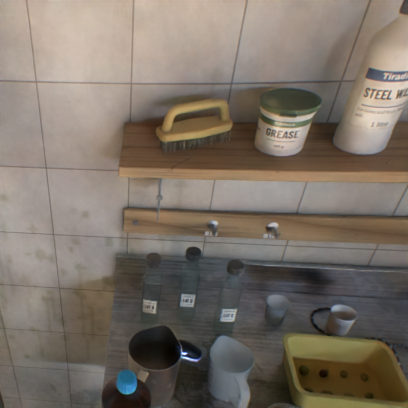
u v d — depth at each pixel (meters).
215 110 0.997
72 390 1.739
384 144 0.873
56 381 1.713
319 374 1.062
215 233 1.108
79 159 1.108
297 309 1.226
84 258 1.309
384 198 1.088
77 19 0.917
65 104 1.026
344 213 1.123
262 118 0.877
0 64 0.989
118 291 1.293
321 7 0.864
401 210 1.103
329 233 1.142
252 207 1.139
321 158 0.879
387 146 0.900
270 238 1.170
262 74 0.942
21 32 0.944
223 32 0.902
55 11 0.913
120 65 0.960
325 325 1.184
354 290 1.244
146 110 1.013
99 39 0.934
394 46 0.771
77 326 1.501
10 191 1.191
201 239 1.218
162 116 1.017
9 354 1.640
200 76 0.956
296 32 0.891
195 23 0.898
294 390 1.000
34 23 0.931
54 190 1.173
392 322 1.188
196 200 1.143
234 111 0.994
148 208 1.175
